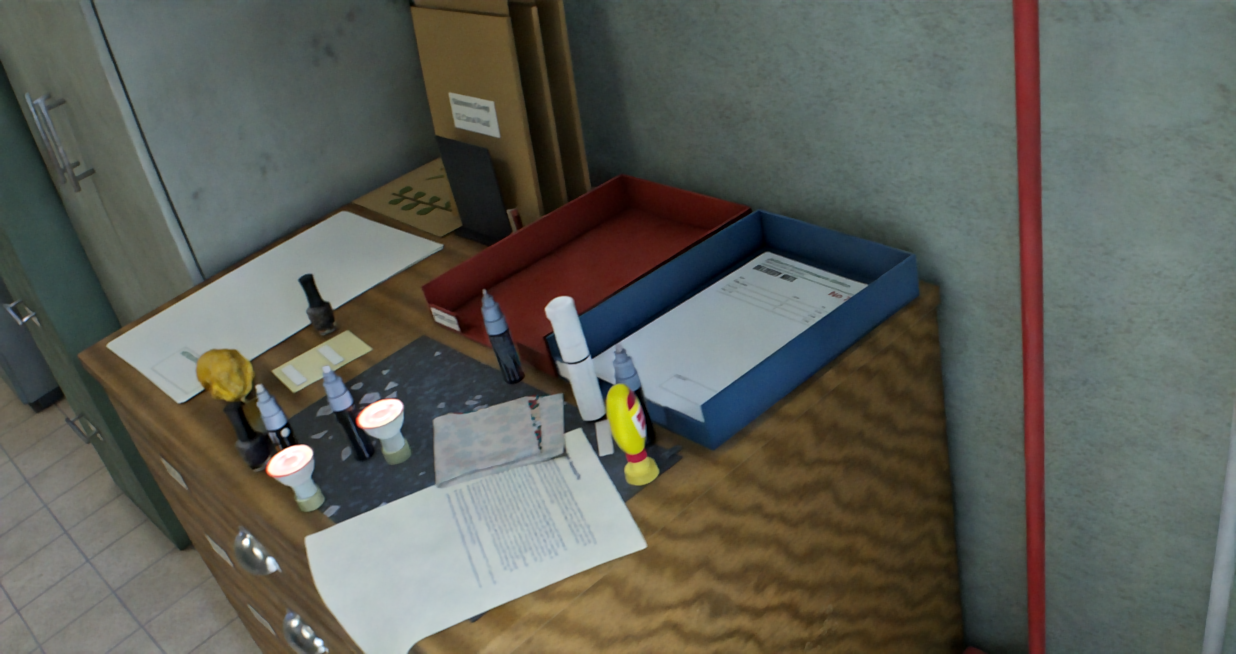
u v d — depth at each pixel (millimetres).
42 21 1370
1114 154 1090
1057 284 1226
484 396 1192
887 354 1283
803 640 1325
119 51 1293
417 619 924
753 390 1110
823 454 1239
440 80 1428
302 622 1263
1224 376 1162
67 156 1646
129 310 1899
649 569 1055
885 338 1254
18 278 1953
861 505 1339
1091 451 1339
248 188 1526
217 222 1500
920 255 1324
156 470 1429
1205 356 1162
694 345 1231
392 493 1067
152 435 1294
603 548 987
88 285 1965
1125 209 1119
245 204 1530
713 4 1288
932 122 1200
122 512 2434
